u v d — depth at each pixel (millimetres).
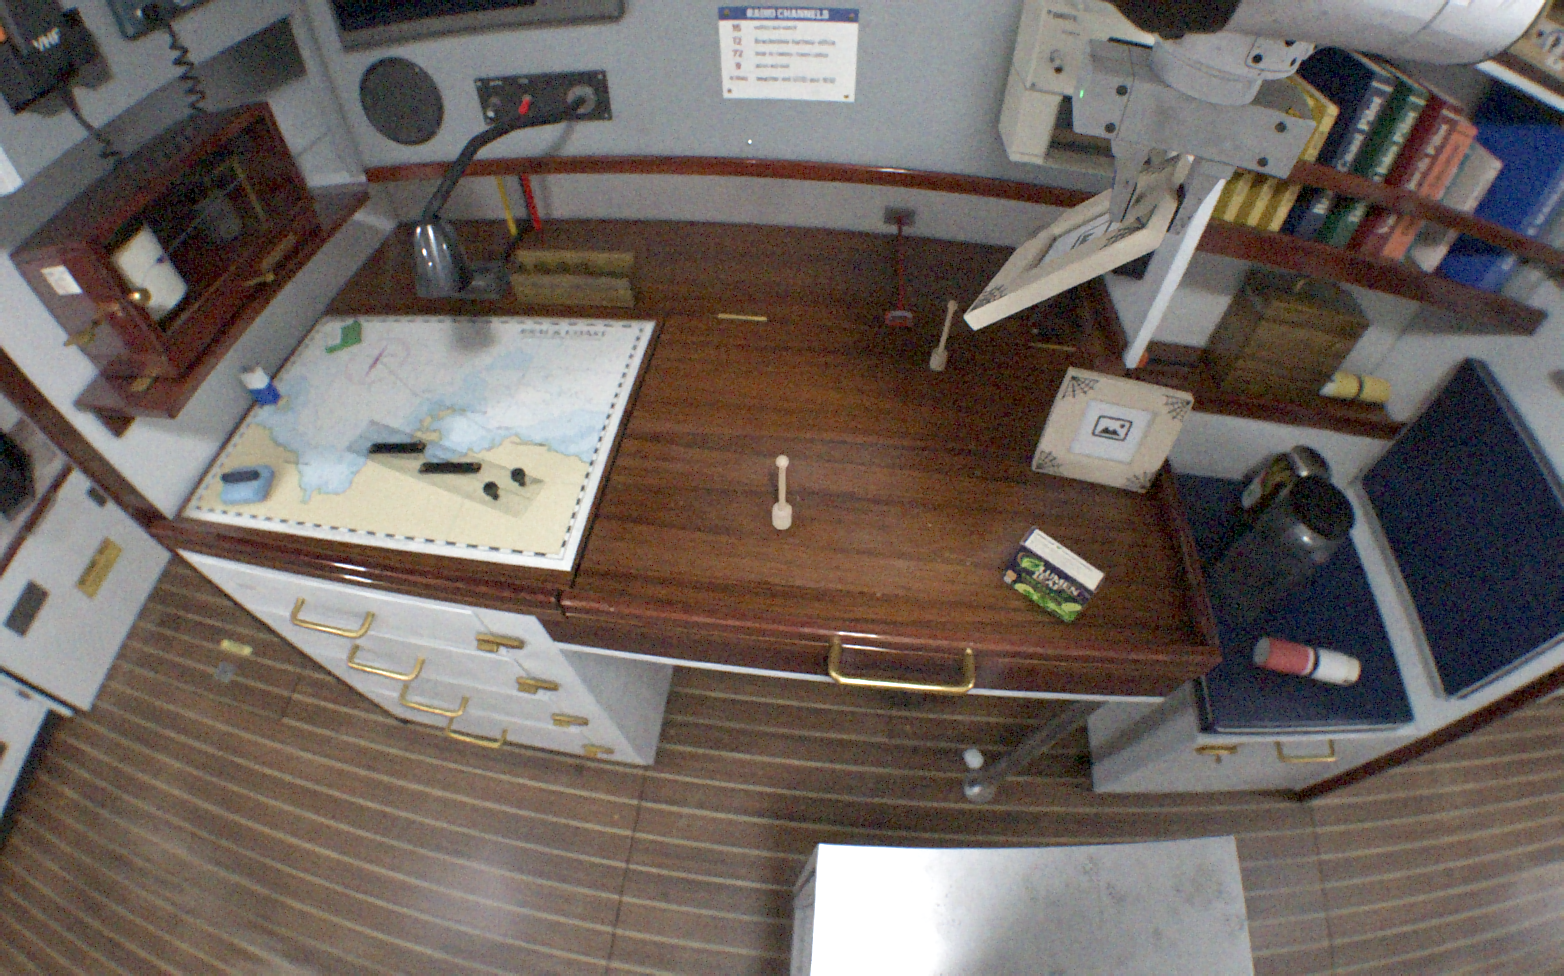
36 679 1099
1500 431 757
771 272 1002
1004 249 1060
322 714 1321
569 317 935
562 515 717
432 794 1232
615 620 641
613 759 1229
